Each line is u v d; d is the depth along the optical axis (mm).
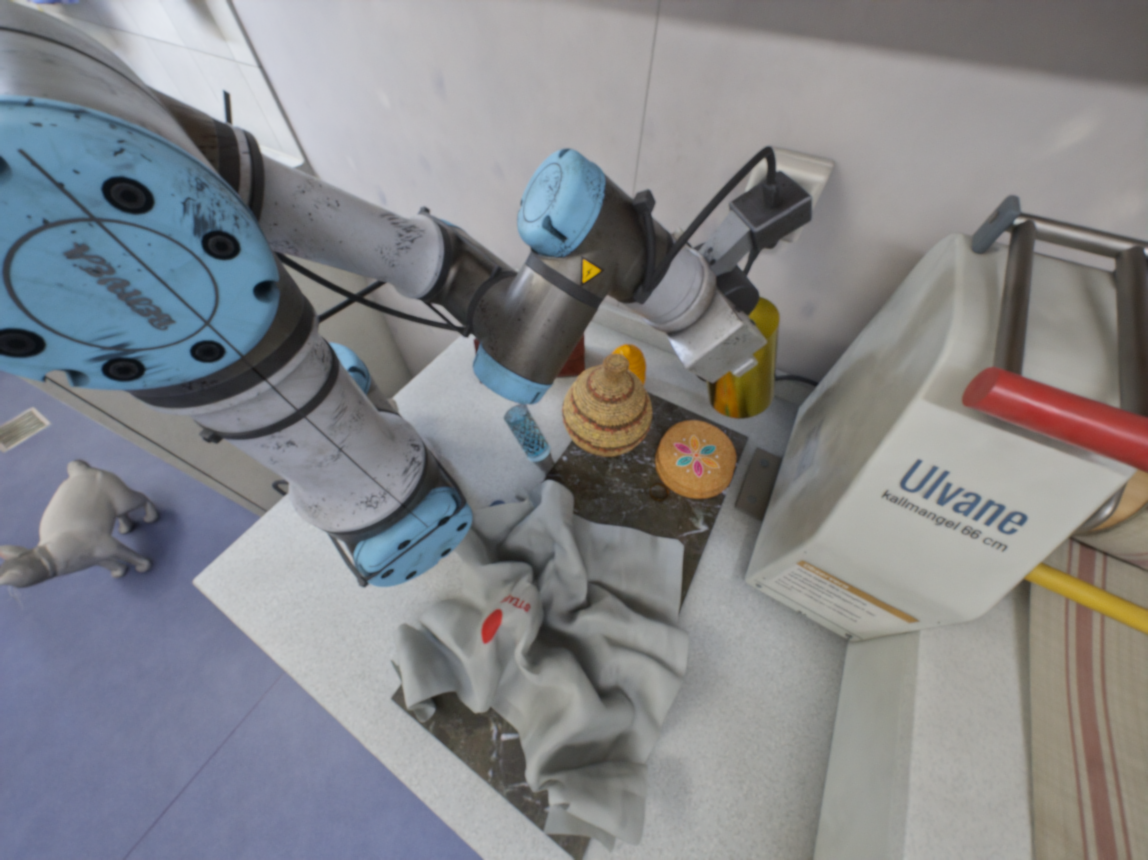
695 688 382
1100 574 334
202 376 134
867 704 339
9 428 1477
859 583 317
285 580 434
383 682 382
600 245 248
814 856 316
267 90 711
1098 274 284
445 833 878
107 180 93
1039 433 217
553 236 237
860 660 374
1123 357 227
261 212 207
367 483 244
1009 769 272
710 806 334
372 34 536
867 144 358
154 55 814
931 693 297
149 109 129
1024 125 305
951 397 250
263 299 133
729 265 316
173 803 900
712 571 446
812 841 323
